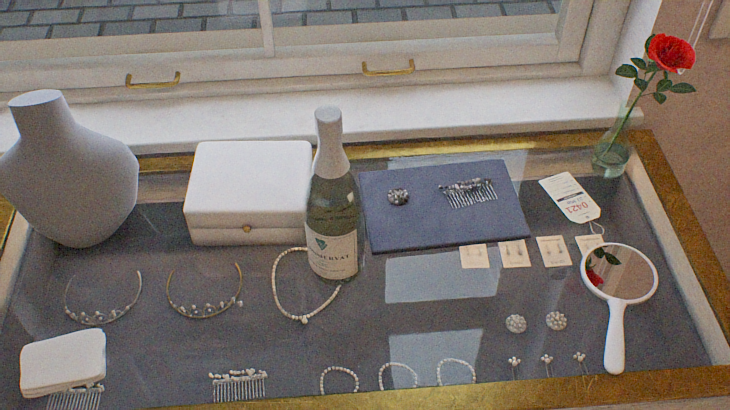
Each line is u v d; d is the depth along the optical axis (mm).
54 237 1128
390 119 1301
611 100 1333
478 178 1212
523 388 973
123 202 1132
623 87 1321
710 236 1638
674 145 1405
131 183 1126
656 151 1281
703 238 1146
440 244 1129
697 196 1527
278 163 1147
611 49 1342
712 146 1415
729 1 1149
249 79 1362
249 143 1179
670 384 976
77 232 1121
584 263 1101
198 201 1093
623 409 999
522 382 979
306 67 1348
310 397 966
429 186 1212
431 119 1300
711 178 1487
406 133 1291
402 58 1349
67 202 1088
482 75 1366
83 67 1314
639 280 1081
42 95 1011
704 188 1509
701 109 1338
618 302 1053
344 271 1056
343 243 1007
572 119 1300
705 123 1366
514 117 1302
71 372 974
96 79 1331
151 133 1280
